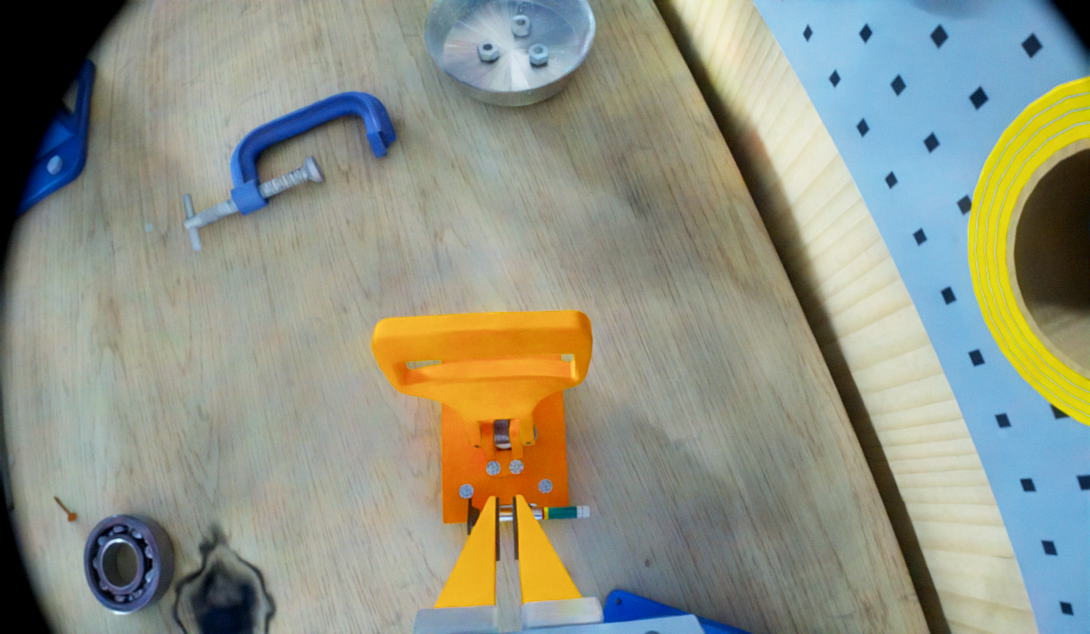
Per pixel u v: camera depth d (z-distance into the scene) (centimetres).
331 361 40.2
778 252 48.1
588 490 39.4
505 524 38.5
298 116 42.5
